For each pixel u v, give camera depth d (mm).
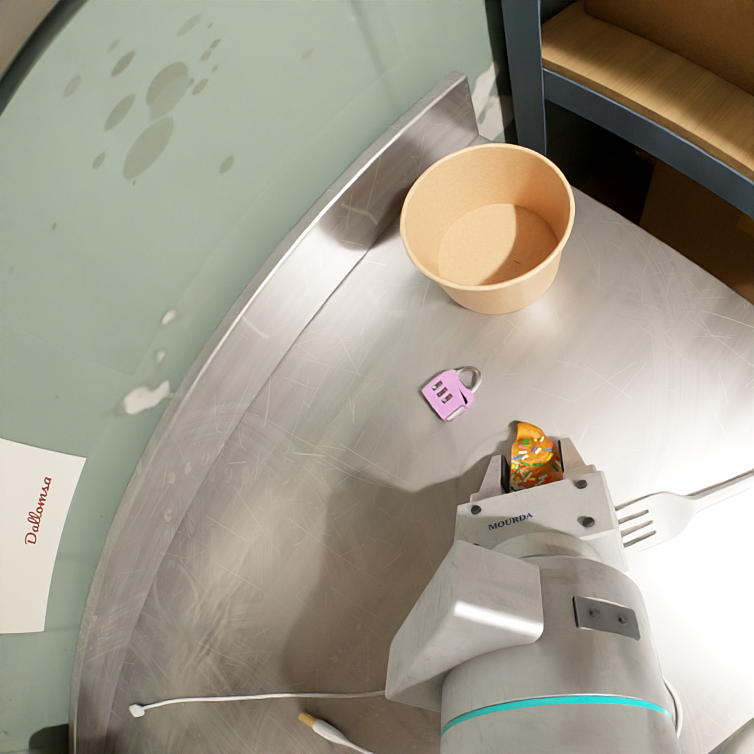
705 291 394
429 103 338
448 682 187
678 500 353
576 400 376
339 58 265
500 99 464
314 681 330
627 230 403
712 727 328
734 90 367
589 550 257
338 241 355
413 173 381
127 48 121
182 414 296
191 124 200
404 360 381
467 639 177
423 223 356
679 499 353
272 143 270
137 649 323
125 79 135
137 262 223
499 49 400
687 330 387
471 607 171
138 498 282
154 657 323
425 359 381
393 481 363
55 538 223
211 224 266
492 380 378
